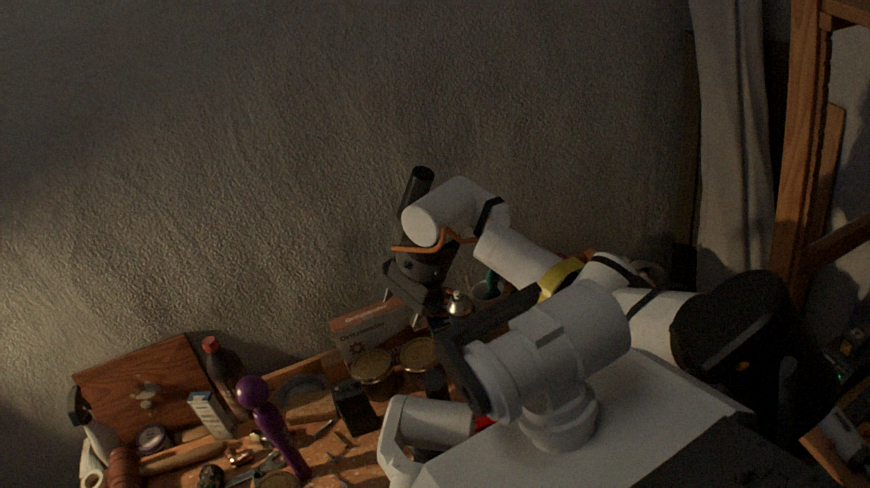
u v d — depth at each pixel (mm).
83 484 1133
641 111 1370
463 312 1191
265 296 1292
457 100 1209
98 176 1033
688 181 1457
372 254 1329
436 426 797
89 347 1198
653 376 481
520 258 810
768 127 1209
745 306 493
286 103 1094
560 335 408
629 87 1325
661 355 615
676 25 1282
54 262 1076
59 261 1079
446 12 1105
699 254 1396
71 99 944
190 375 1282
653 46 1290
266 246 1230
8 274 1051
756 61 1164
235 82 1043
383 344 1268
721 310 516
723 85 1196
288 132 1124
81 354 1200
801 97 671
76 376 1208
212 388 1305
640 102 1356
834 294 1362
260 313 1310
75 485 1376
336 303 1362
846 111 1132
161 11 929
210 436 1225
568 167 1382
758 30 1142
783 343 472
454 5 1103
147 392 1264
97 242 1094
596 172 1419
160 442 1216
